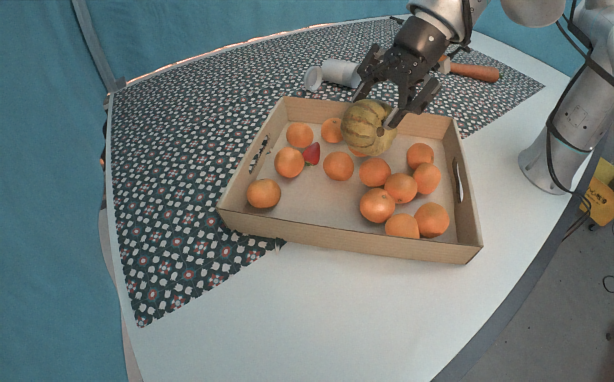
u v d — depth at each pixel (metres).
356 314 0.357
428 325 0.346
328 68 0.745
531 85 0.911
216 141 0.601
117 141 0.605
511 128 0.683
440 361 0.310
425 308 0.363
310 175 0.529
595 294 1.082
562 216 0.480
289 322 0.346
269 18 1.077
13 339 0.107
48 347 0.151
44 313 0.170
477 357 0.312
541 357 0.908
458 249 0.368
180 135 0.615
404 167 0.552
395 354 0.319
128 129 0.640
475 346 0.323
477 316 0.351
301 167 0.508
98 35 0.668
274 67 0.875
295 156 0.492
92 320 0.250
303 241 0.420
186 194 0.491
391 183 0.456
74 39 0.558
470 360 0.310
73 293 0.234
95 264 0.332
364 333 0.339
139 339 0.303
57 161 0.336
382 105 0.399
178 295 0.357
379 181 0.481
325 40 1.075
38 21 0.292
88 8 0.582
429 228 0.406
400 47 0.372
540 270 0.400
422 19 0.324
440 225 0.403
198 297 0.360
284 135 0.612
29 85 0.262
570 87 0.395
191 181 0.514
